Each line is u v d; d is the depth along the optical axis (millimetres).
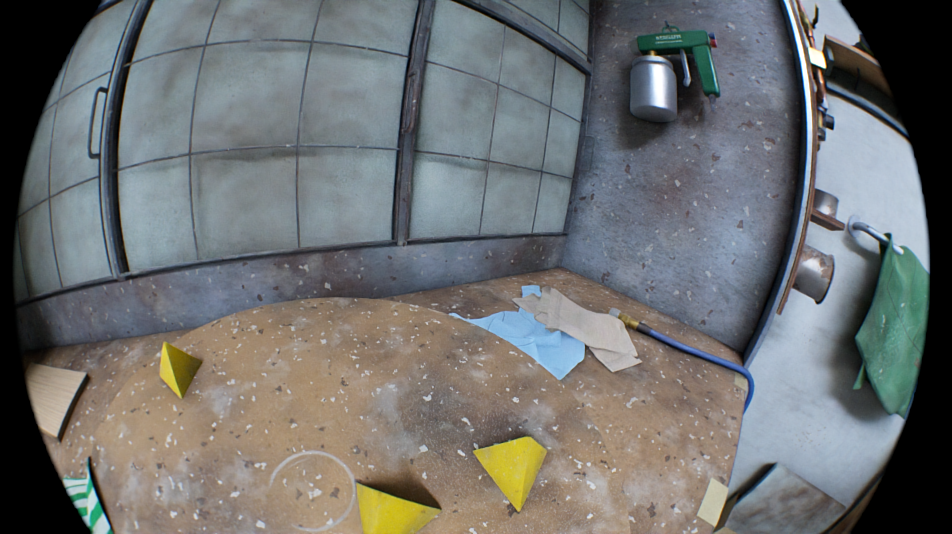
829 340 274
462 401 231
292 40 241
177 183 227
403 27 333
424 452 176
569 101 611
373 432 185
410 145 424
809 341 336
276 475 125
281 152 317
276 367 224
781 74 204
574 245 776
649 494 170
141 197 189
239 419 155
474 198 555
